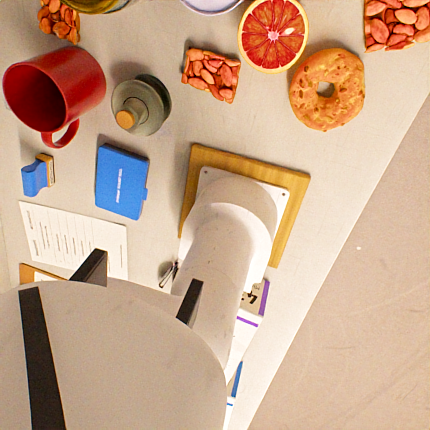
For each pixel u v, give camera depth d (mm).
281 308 685
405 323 1788
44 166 620
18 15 521
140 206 619
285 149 524
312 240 592
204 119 530
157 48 496
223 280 414
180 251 555
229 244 460
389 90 455
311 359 2079
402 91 453
